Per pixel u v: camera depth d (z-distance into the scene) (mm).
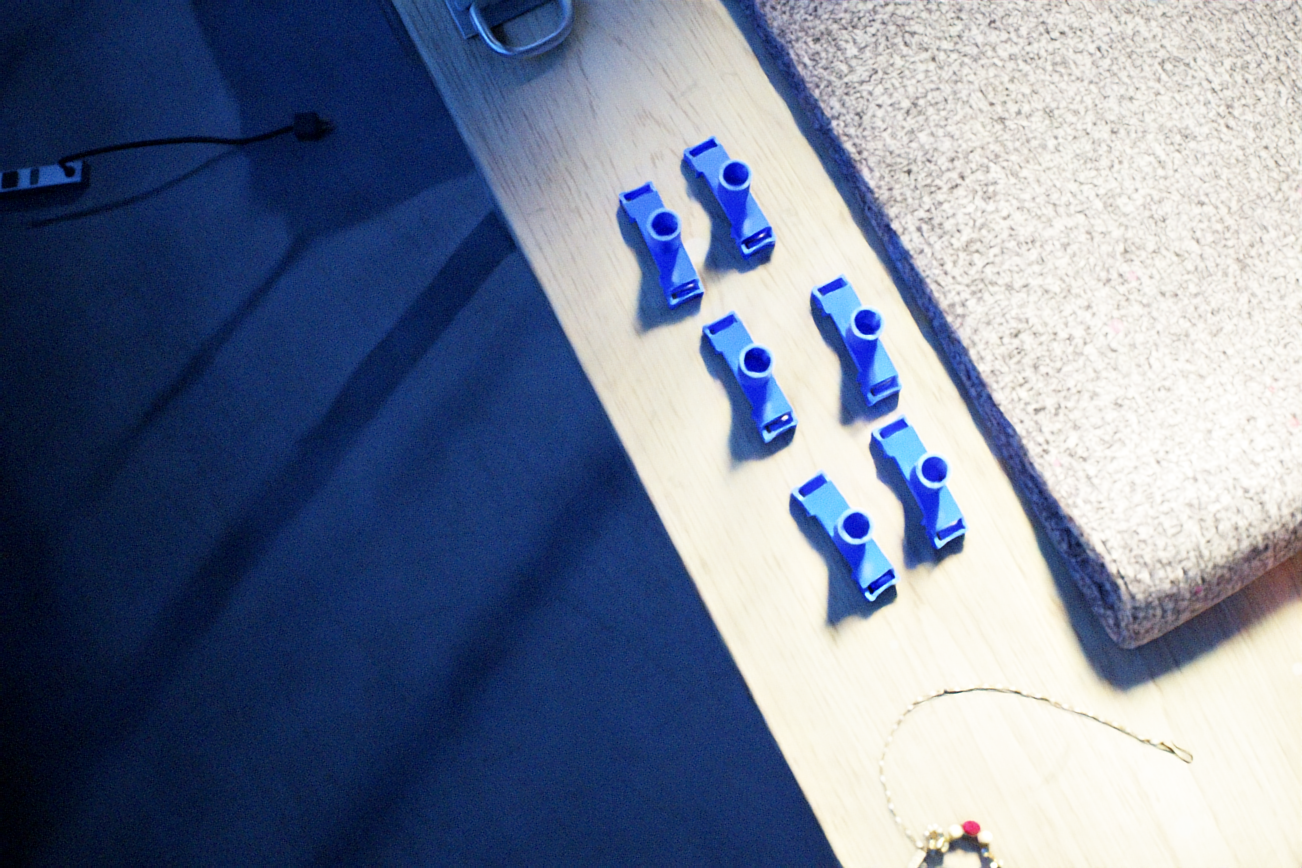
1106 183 625
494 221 1574
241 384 1529
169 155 1597
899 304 632
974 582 601
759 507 610
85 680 1450
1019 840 575
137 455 1510
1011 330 609
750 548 605
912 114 632
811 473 613
